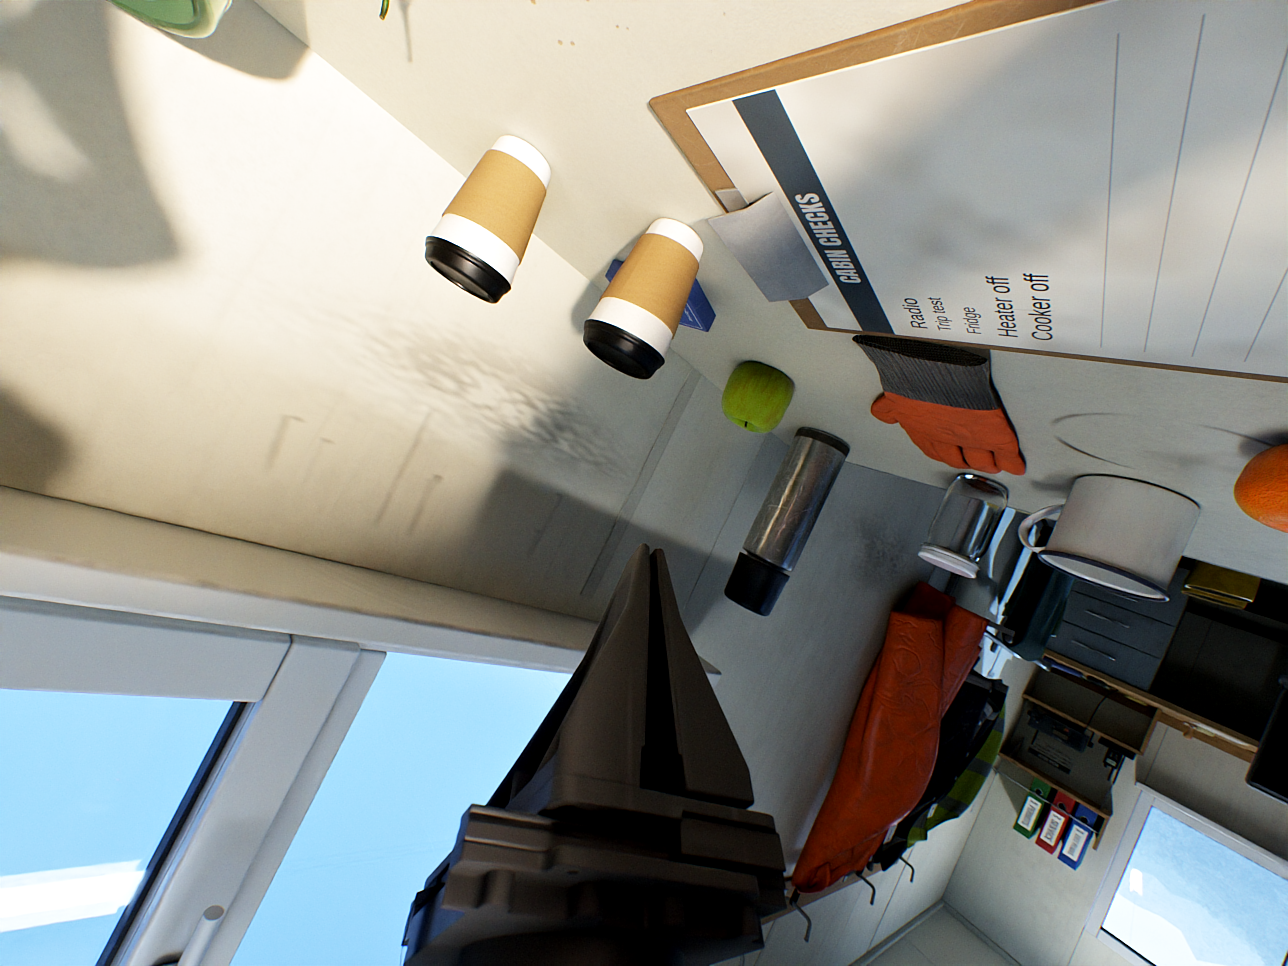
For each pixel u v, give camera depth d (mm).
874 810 1307
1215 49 149
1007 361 354
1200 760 2622
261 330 418
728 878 117
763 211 303
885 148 232
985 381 367
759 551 708
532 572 643
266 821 493
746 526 896
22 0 308
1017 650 1561
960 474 622
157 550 367
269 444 441
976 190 231
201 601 358
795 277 348
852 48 198
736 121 258
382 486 507
